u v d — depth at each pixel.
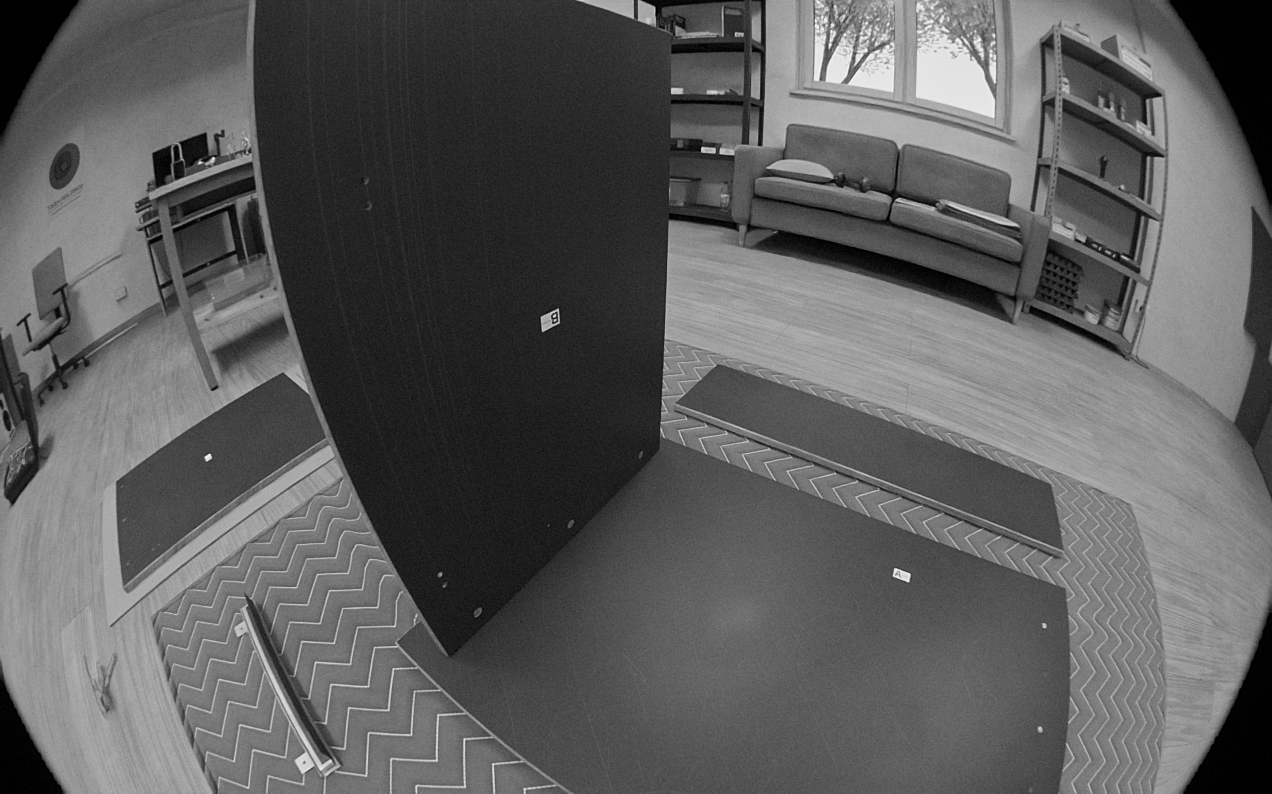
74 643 0.287
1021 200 1.842
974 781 0.297
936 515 0.729
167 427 0.967
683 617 0.573
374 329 0.317
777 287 1.830
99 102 0.963
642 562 0.656
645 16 2.606
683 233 2.699
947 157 1.858
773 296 1.729
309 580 0.609
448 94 0.289
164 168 1.830
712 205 3.173
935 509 0.742
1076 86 1.170
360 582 0.622
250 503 0.738
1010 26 1.287
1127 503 0.645
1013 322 1.677
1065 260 1.638
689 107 2.861
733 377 1.131
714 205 3.164
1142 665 0.301
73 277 1.427
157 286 1.944
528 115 0.366
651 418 0.805
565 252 0.481
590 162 0.461
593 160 0.464
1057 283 1.688
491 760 0.415
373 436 0.345
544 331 0.495
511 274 0.425
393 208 0.294
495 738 0.435
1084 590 0.499
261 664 0.459
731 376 1.135
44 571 0.357
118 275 1.877
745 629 0.552
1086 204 1.525
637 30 0.433
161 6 0.923
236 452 0.850
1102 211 1.456
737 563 0.648
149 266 2.145
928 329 1.525
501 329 0.439
